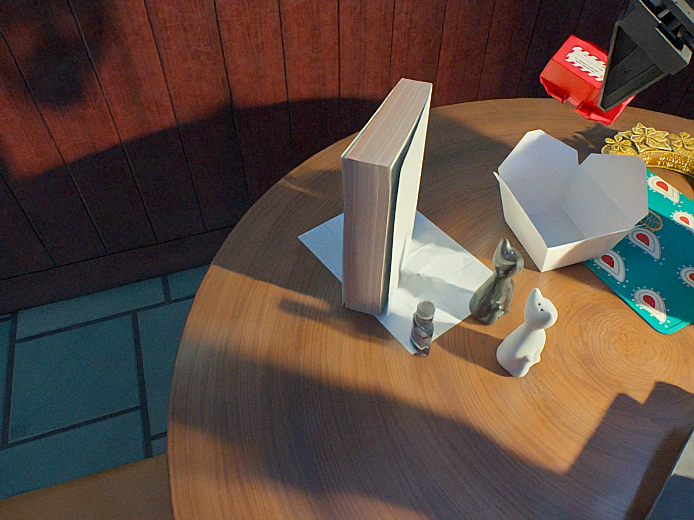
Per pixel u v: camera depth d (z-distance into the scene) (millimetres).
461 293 686
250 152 1465
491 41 1464
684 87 1857
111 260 1571
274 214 783
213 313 666
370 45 1354
